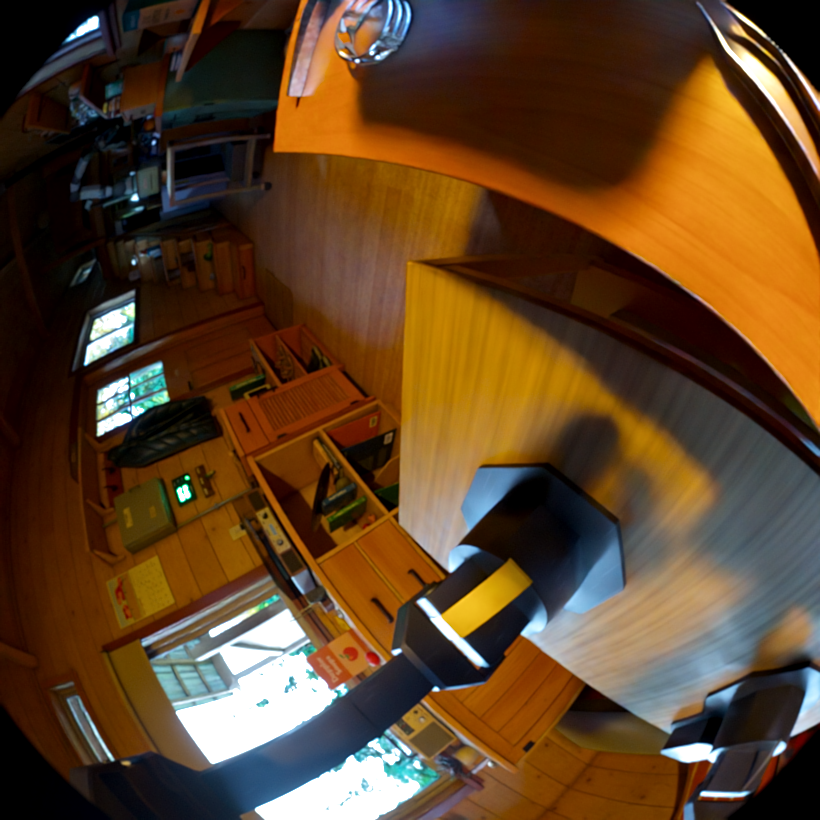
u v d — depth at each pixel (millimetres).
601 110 60
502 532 263
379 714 155
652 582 211
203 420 1695
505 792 646
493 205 818
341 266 1559
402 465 478
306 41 113
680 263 70
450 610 231
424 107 106
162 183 1285
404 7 69
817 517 76
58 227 1709
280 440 1470
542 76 65
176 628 968
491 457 323
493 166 102
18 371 1282
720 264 59
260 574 1266
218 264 2642
